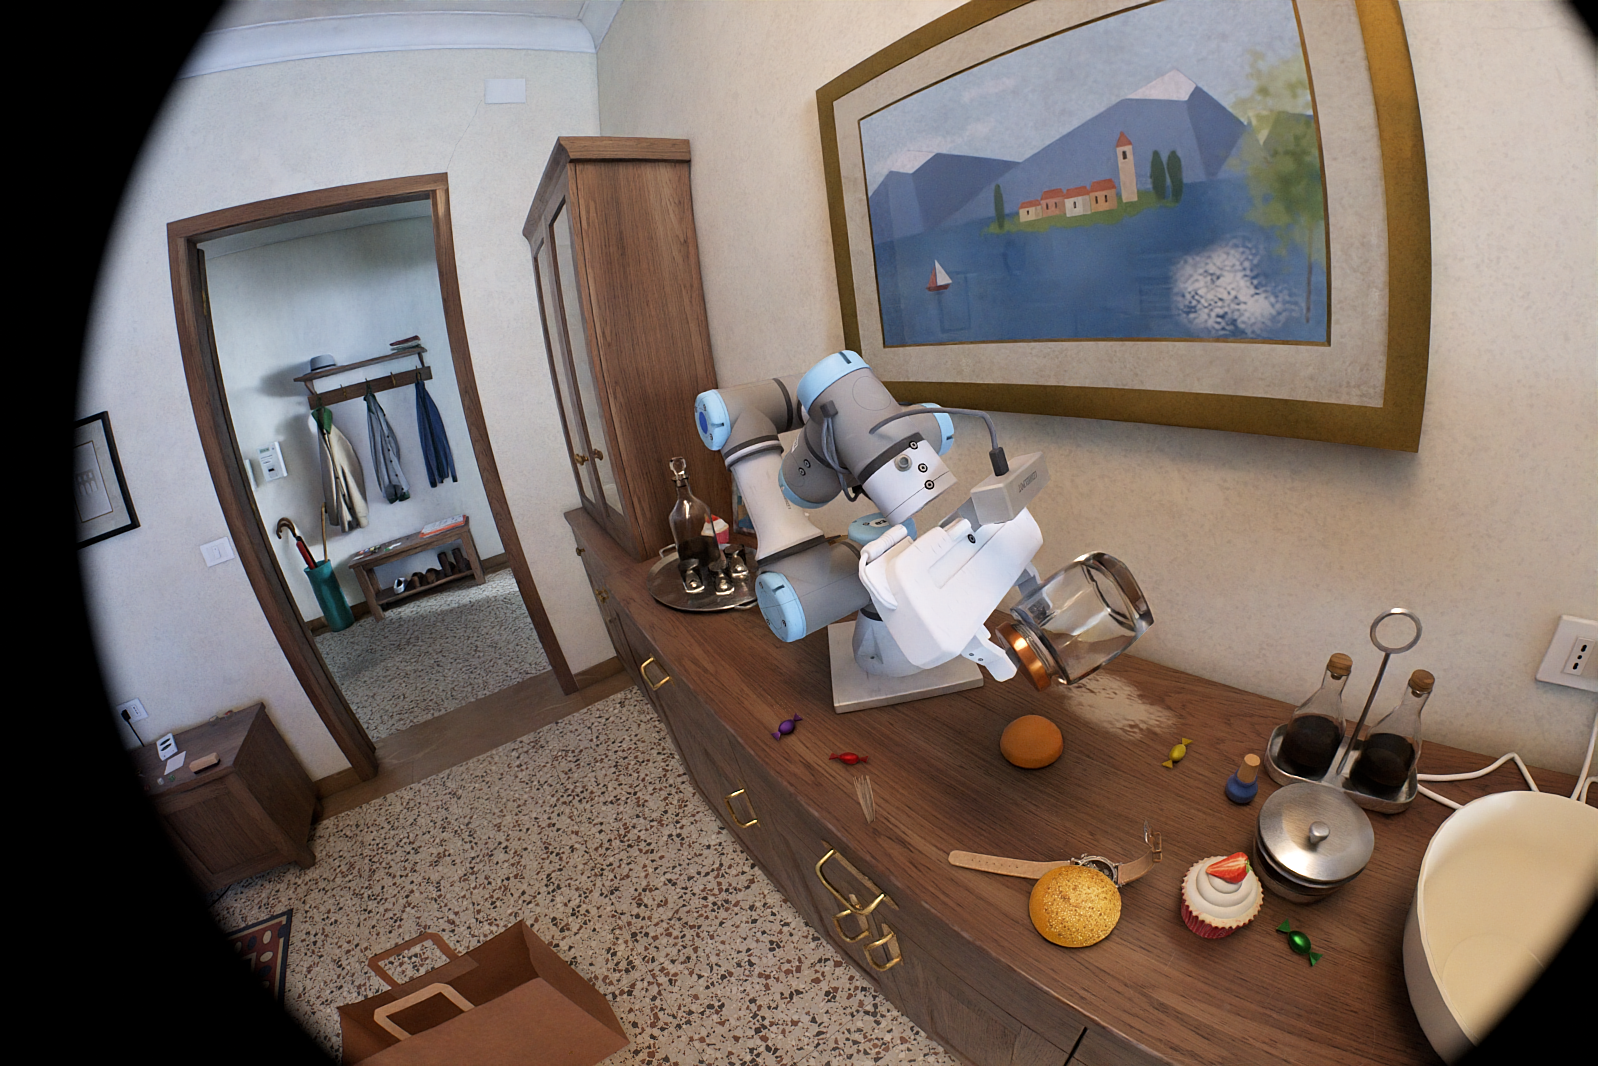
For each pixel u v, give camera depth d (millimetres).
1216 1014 220
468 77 1252
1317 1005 196
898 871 401
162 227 617
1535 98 191
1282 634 510
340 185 1048
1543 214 223
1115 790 455
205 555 855
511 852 1099
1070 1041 298
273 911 623
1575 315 225
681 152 1134
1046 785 479
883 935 530
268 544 1114
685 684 716
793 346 1057
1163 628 630
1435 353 334
